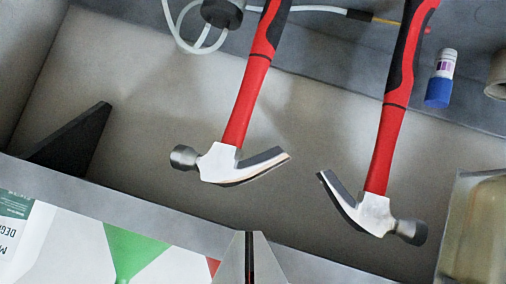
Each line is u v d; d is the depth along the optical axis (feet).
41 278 1.881
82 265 1.898
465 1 1.498
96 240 1.922
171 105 2.063
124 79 2.082
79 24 2.134
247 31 2.098
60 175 1.245
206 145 2.028
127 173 1.989
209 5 1.568
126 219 1.225
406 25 1.476
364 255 1.946
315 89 2.102
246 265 0.510
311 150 2.039
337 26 1.992
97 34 2.126
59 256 1.903
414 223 1.328
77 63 2.092
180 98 2.071
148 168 1.997
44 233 1.587
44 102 2.046
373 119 2.080
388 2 1.660
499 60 1.709
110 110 2.027
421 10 1.475
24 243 1.491
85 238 1.923
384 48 2.060
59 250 1.908
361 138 2.059
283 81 2.106
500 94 1.814
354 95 2.102
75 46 2.110
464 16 1.589
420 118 2.089
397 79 1.428
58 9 2.074
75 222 1.936
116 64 2.097
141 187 1.978
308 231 1.960
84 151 1.865
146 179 1.986
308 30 2.110
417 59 1.447
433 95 1.812
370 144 2.054
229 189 1.988
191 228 1.226
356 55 2.090
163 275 1.900
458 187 1.251
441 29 1.729
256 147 2.033
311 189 2.000
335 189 1.349
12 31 1.777
